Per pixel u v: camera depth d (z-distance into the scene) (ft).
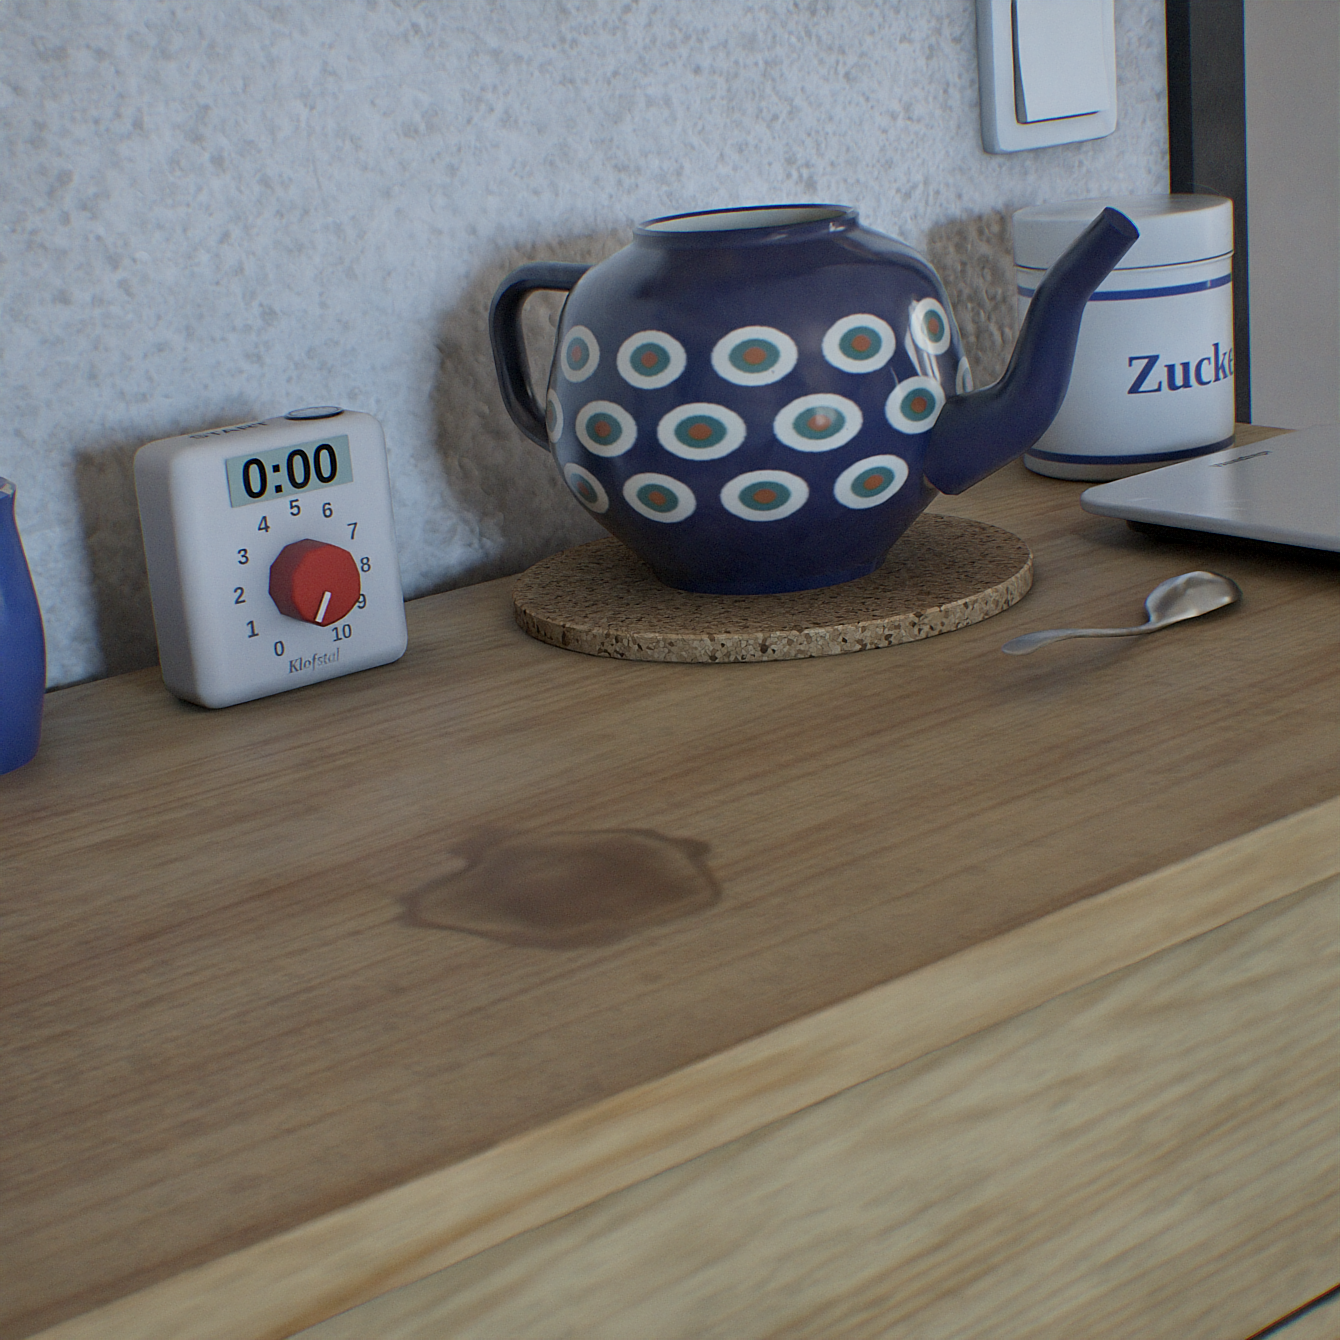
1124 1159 2.143
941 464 2.846
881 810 2.268
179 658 2.753
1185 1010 2.162
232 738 2.651
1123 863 2.093
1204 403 3.482
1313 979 2.269
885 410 2.792
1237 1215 2.256
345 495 2.792
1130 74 3.903
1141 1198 2.166
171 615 2.744
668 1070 1.776
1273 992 2.235
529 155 3.237
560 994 1.922
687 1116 1.786
